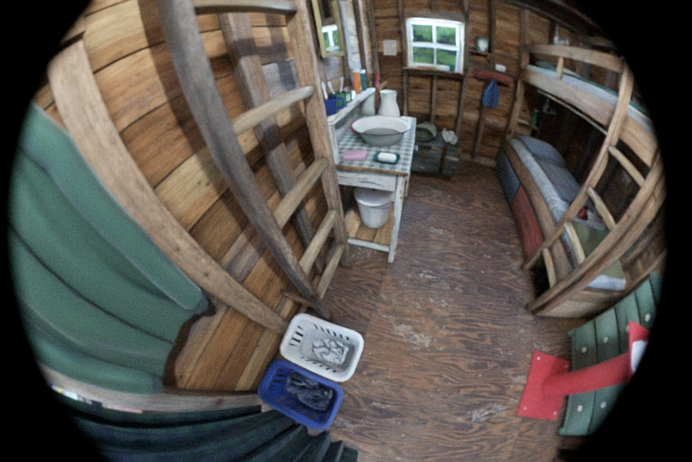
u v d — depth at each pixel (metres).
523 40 0.728
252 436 0.366
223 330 0.596
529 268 1.028
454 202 1.675
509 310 0.920
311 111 0.606
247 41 0.379
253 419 0.524
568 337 0.576
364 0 1.077
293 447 0.435
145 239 0.238
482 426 0.487
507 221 1.410
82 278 0.120
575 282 0.502
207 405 0.429
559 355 0.540
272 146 0.641
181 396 0.334
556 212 0.817
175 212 0.396
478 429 0.483
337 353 0.938
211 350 0.534
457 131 1.926
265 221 0.465
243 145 0.569
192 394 0.385
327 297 1.259
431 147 1.702
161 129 0.302
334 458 0.371
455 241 1.389
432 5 0.955
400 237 1.506
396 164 0.832
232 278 0.575
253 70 0.450
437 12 0.998
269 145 0.626
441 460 0.415
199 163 0.436
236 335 0.665
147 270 0.242
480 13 0.836
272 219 0.490
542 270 1.007
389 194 1.188
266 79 0.561
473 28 1.018
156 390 0.207
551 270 0.724
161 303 0.288
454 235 1.428
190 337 0.452
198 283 0.447
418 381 0.802
